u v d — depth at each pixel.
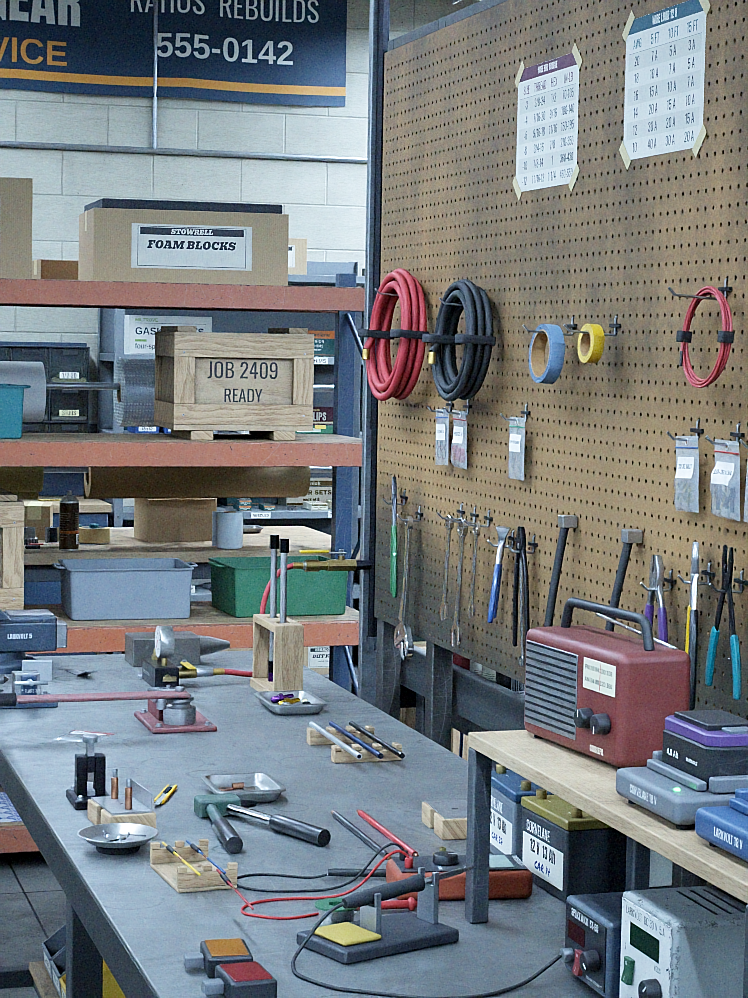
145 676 4.309
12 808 6.481
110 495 6.998
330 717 3.943
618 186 3.290
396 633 4.273
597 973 2.264
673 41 3.092
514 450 3.672
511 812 2.821
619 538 3.293
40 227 9.212
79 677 4.354
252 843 2.946
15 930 5.646
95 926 2.654
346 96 9.572
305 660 9.287
